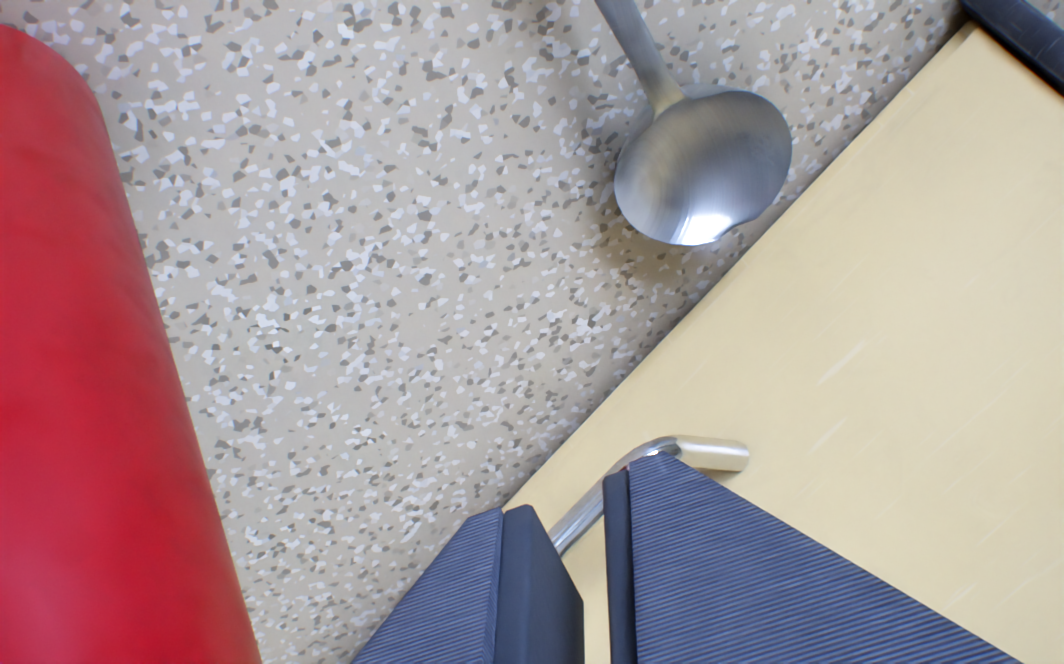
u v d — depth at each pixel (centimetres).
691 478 7.3
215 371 31.1
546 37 28.3
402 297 31.9
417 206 30.1
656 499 7.3
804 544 6.4
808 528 32.4
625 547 7.1
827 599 5.9
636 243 33.8
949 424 30.8
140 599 14.4
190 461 17.5
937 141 31.9
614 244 33.5
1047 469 30.0
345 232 29.8
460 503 38.4
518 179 30.8
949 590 31.0
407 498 37.3
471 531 7.8
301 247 29.6
